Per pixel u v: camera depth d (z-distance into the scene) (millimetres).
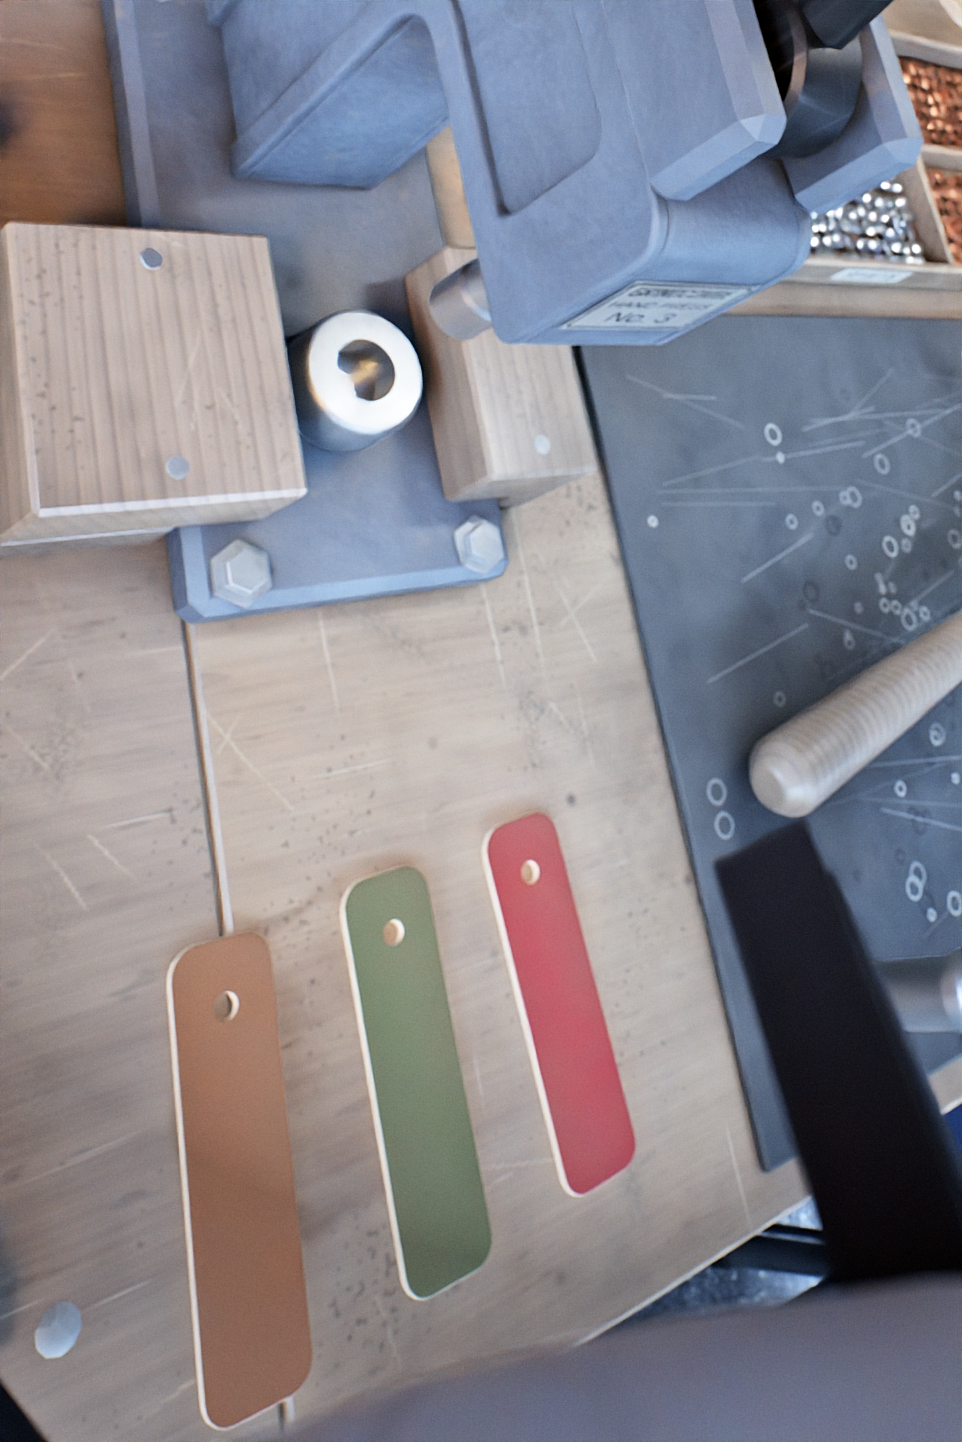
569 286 316
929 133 757
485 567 446
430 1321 364
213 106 450
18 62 431
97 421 354
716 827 484
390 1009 387
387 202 482
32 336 352
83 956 345
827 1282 1187
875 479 619
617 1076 423
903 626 592
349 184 470
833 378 628
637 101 296
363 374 442
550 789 452
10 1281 310
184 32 454
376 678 427
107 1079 338
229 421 379
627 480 522
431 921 404
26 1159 321
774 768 483
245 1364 331
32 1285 312
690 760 489
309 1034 373
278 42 432
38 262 361
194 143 440
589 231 311
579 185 315
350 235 466
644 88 294
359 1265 358
